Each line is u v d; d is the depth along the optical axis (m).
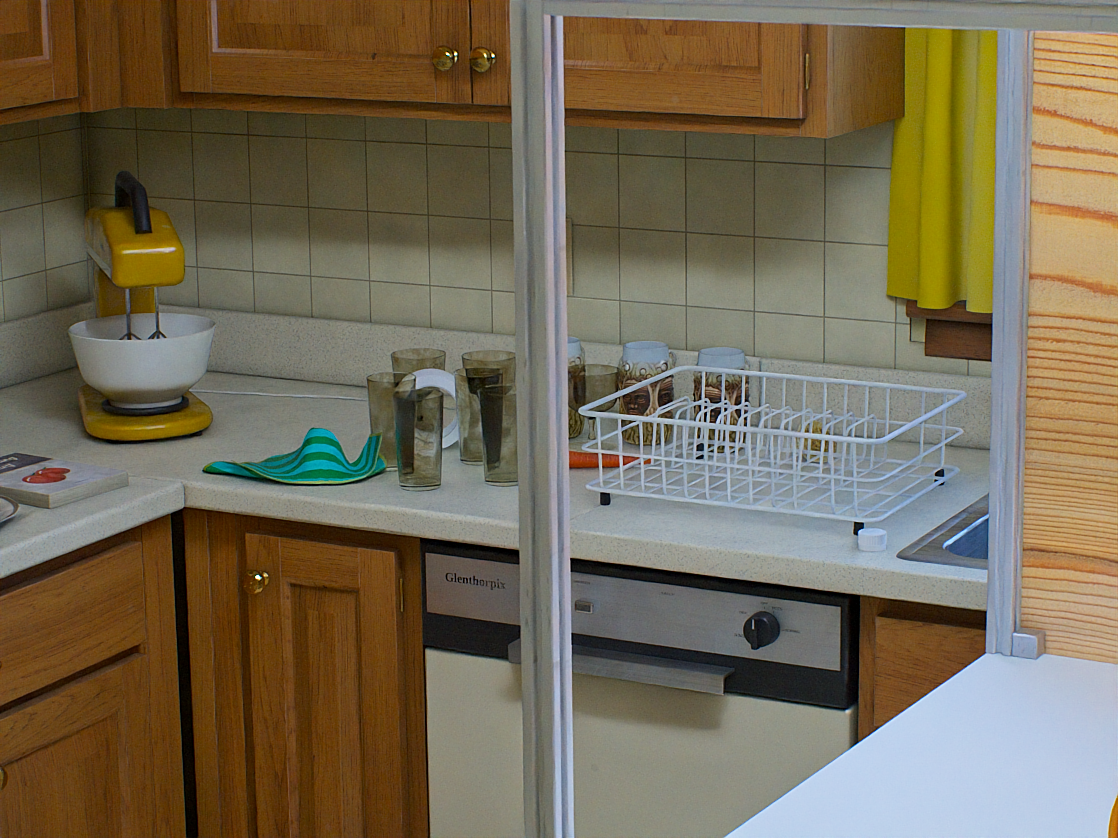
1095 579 3.017
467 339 4.187
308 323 4.319
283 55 3.880
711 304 3.996
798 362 3.937
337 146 4.245
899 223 3.809
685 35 3.581
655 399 3.861
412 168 4.189
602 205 4.048
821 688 3.348
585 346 4.093
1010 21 1.875
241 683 3.787
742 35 3.547
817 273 3.908
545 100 2.076
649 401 3.858
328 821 3.739
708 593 3.394
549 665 2.173
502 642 3.552
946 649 3.255
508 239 4.135
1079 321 2.968
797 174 3.892
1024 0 1.867
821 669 3.342
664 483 3.500
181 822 3.845
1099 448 2.984
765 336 3.966
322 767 3.726
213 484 3.698
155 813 3.790
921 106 3.750
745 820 3.439
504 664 3.562
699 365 3.818
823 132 3.538
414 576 3.616
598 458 3.746
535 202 2.096
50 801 3.546
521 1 2.069
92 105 3.966
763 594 3.359
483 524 3.502
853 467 3.368
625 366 3.859
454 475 3.726
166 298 4.457
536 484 2.154
